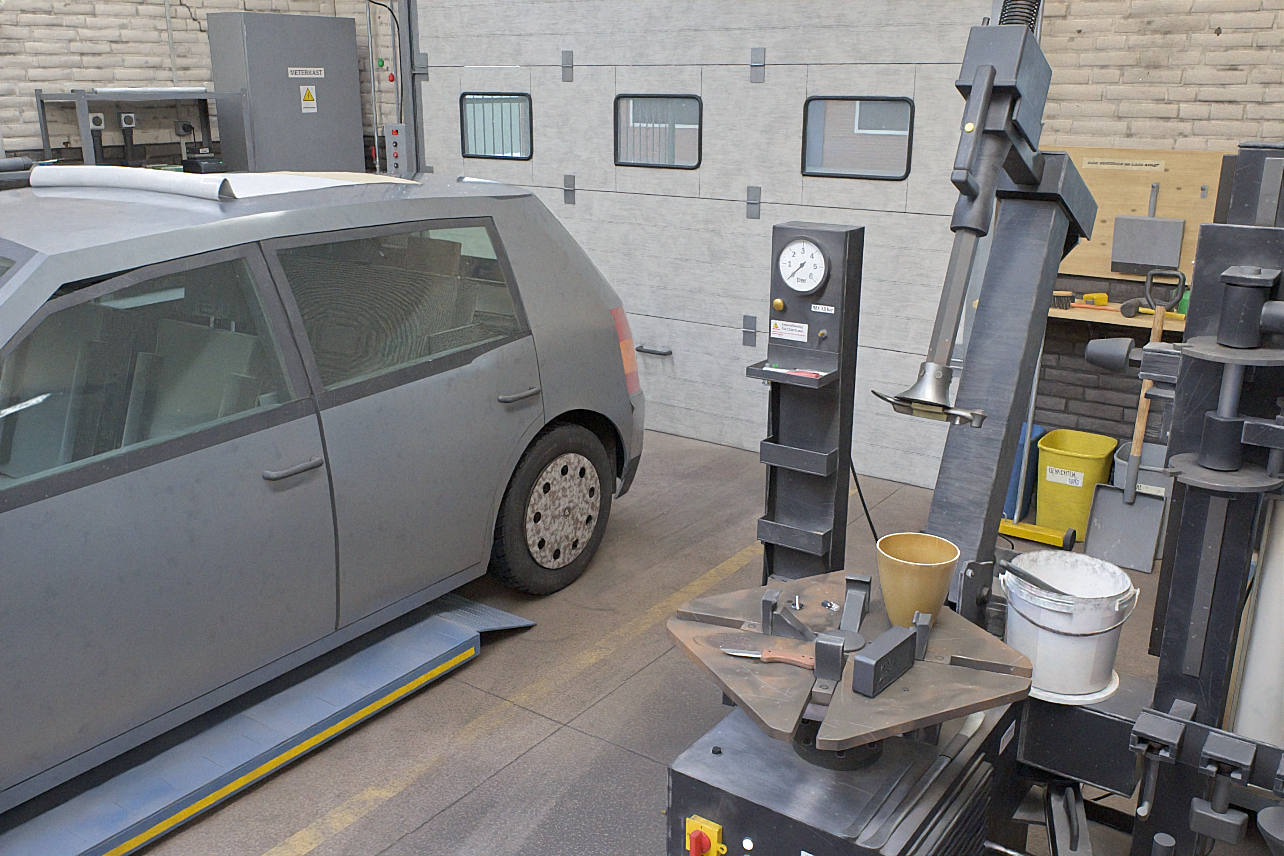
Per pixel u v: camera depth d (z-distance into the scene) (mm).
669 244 5611
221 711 3108
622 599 4031
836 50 4869
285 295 3021
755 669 1969
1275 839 1998
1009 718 2280
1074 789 2406
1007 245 2520
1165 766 2290
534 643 3716
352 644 3477
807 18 4910
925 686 1915
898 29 4692
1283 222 1939
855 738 1772
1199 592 2163
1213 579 2142
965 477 2482
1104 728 2251
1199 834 2284
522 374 3675
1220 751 2042
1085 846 2227
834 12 4834
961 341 4859
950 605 2483
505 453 3641
